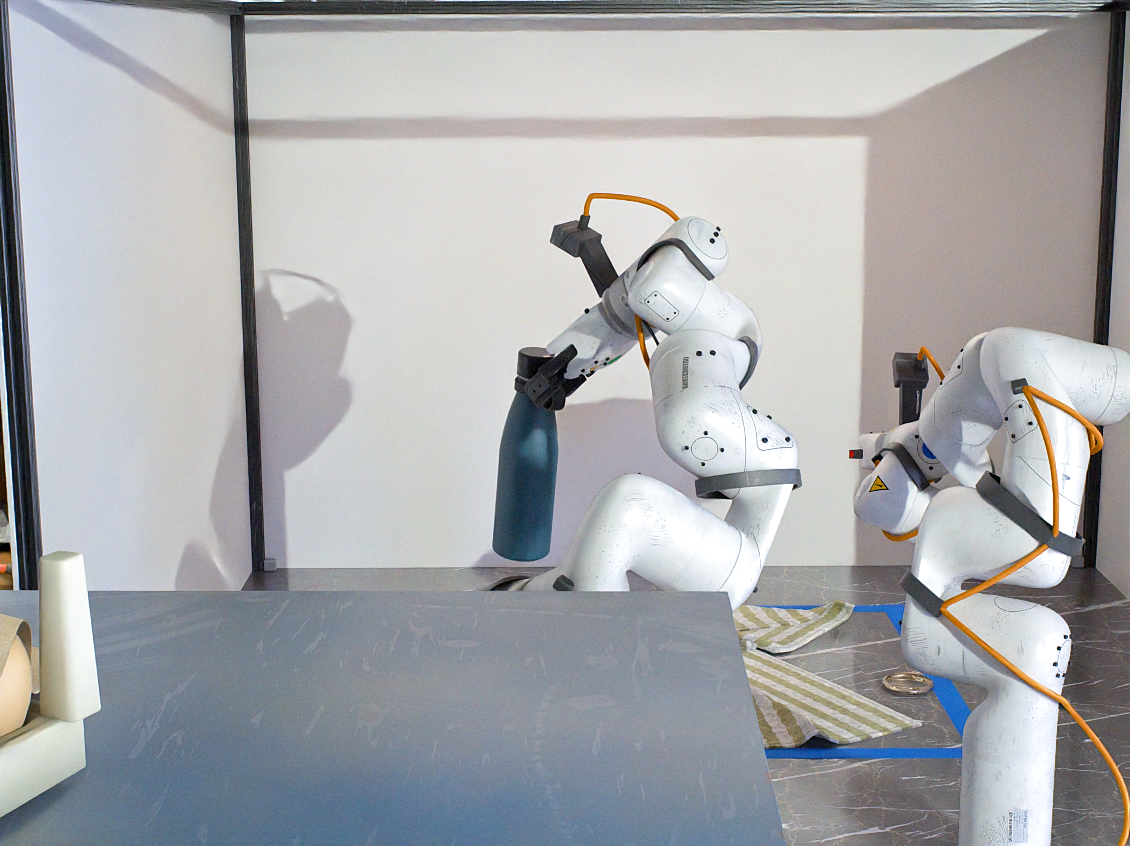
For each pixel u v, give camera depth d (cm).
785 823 209.8
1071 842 204.3
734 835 61.0
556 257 303.2
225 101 289.3
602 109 298.4
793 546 313.2
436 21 295.5
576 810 63.0
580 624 83.4
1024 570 185.8
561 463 310.2
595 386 307.6
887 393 307.9
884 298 304.6
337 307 304.9
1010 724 185.2
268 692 74.7
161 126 243.4
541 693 74.5
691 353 175.7
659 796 64.2
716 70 297.1
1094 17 295.5
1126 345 294.3
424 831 61.4
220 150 284.9
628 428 309.0
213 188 279.2
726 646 80.2
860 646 271.6
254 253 303.0
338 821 62.2
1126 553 294.7
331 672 77.1
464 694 74.4
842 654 268.1
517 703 73.4
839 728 237.9
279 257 303.2
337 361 306.7
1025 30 295.9
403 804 63.6
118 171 219.9
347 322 305.4
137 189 229.7
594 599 87.2
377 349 306.3
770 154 299.9
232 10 284.7
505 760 67.5
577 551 164.3
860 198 301.3
